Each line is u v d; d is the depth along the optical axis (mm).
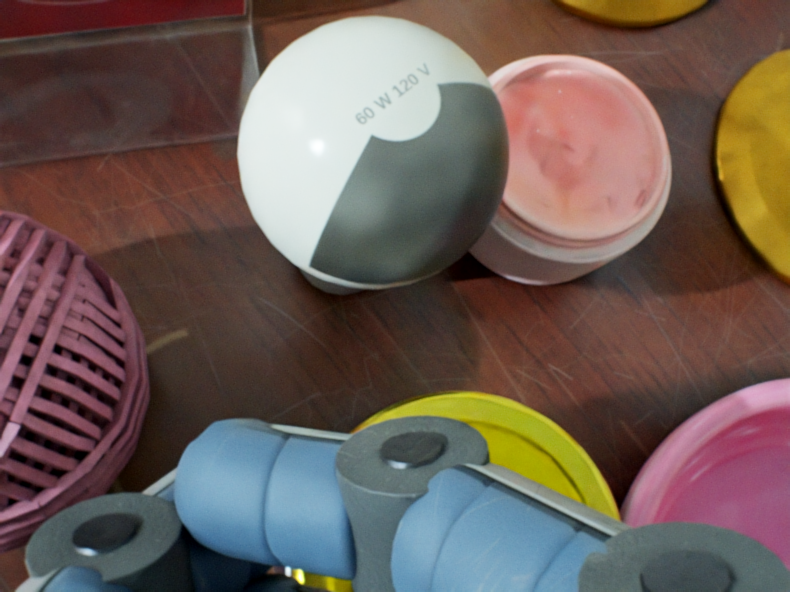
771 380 315
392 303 302
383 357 297
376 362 297
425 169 201
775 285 324
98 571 109
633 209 278
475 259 309
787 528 294
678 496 290
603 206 274
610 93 287
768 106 327
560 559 87
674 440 274
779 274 321
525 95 283
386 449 107
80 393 211
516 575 89
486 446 106
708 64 341
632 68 335
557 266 280
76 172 297
